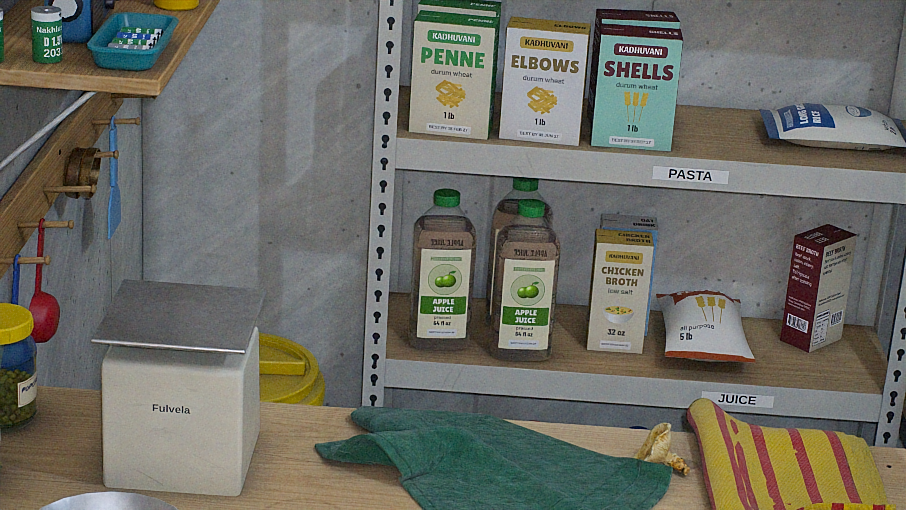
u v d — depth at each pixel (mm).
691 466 2082
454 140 2902
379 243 2965
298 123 3201
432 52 2873
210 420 1927
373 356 3042
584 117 3051
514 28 2854
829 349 3186
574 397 3059
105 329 1898
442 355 3072
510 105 2902
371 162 3223
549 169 2908
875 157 2948
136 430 1935
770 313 3301
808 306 3145
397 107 2876
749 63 3126
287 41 3146
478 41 2856
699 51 3122
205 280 3323
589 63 3138
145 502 1843
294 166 3232
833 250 3116
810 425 3383
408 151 2906
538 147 2896
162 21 2195
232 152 3227
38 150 2502
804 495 2023
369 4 3115
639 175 2905
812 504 1937
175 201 3267
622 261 3060
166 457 1946
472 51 2863
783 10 3089
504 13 3111
